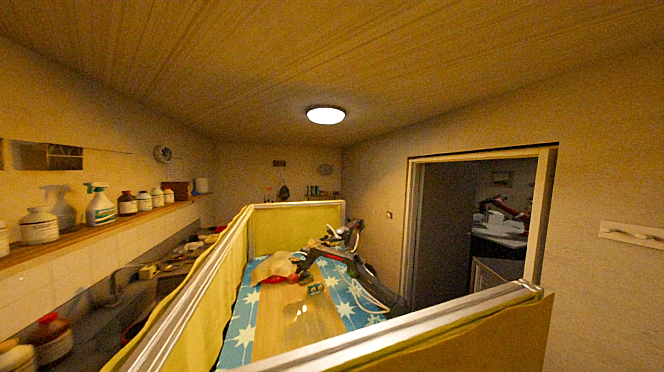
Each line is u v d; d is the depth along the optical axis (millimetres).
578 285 690
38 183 660
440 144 1270
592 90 661
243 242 1242
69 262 756
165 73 778
